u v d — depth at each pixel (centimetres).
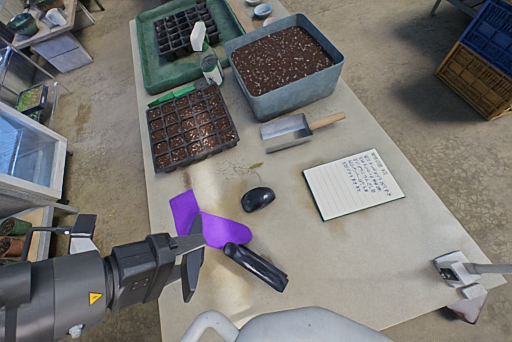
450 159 133.7
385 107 157.7
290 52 68.4
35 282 20.4
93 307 22.5
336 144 63.0
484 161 129.8
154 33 95.9
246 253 47.5
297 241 53.4
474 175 127.3
